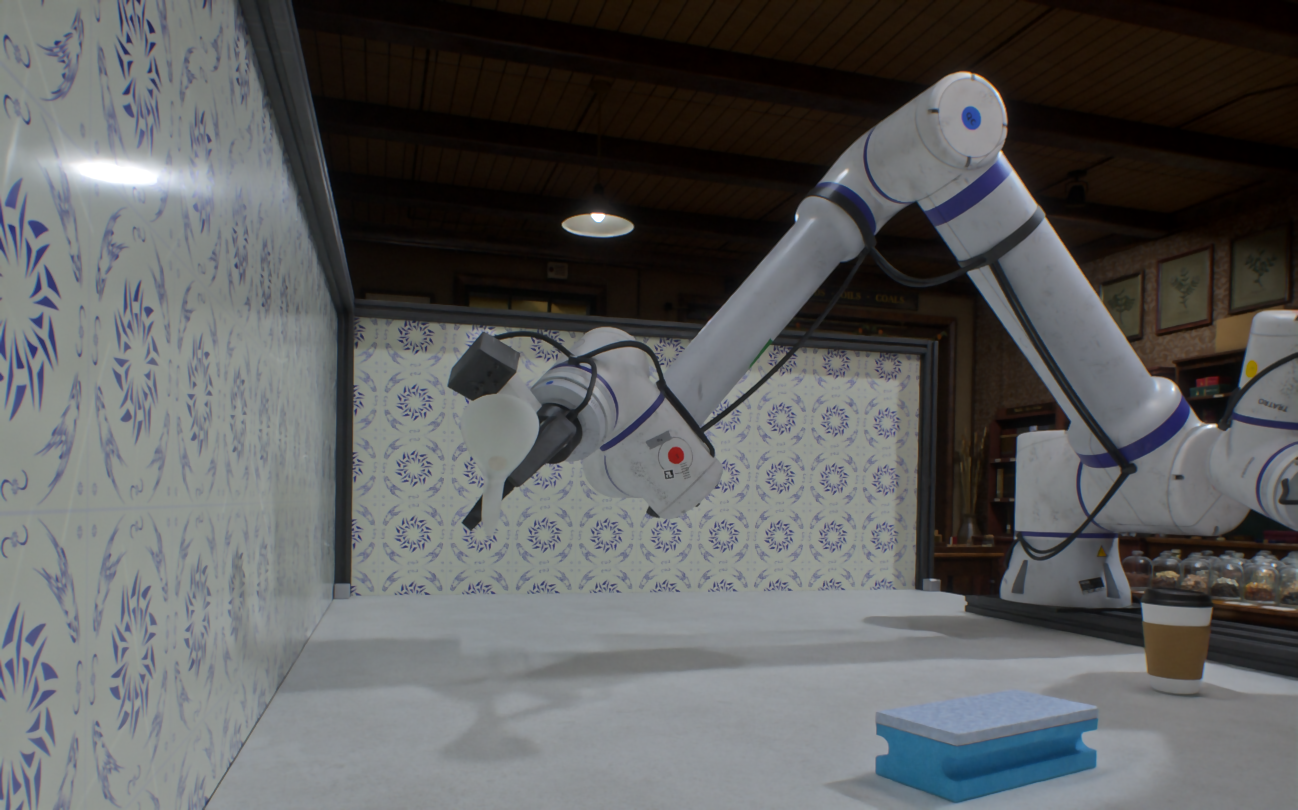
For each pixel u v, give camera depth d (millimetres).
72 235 313
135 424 391
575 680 944
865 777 624
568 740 708
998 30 3531
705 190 5396
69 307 311
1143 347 5942
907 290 7410
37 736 287
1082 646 1233
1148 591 937
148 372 410
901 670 1032
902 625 1421
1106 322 1201
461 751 672
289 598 969
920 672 1021
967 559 5233
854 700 869
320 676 943
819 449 1975
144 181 400
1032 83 3966
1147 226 5619
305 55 3830
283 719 759
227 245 595
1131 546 5502
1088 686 956
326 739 699
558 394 941
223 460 590
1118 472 1258
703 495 1041
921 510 2021
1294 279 4968
